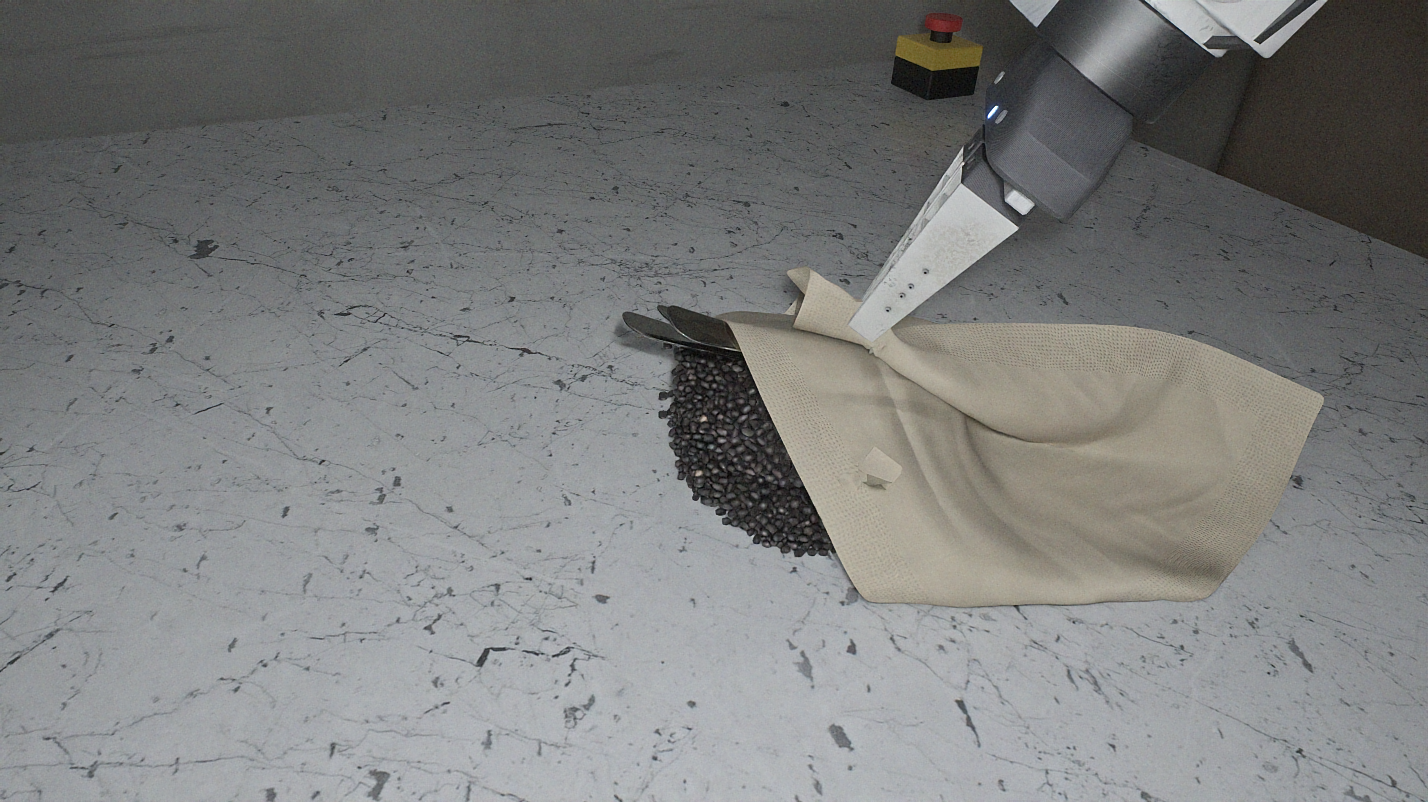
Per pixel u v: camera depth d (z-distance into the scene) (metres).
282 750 0.339
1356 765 0.356
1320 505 0.485
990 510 0.444
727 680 0.374
